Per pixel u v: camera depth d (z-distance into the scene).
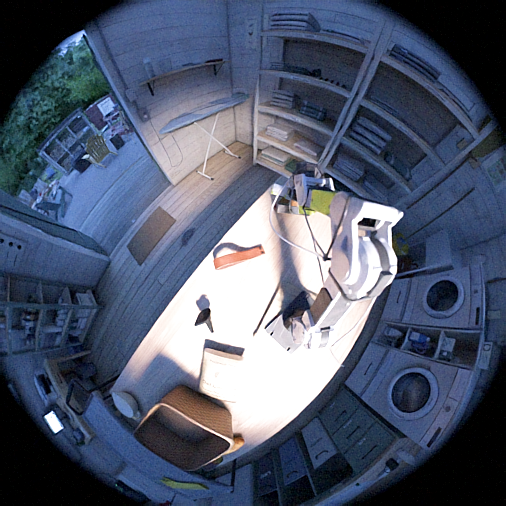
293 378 0.317
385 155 0.718
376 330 1.064
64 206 1.806
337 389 0.874
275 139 1.272
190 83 0.751
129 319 1.120
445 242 0.579
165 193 1.648
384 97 0.403
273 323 0.362
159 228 1.468
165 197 1.624
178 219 1.509
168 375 0.309
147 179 1.772
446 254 0.539
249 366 0.336
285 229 0.478
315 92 0.761
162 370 0.314
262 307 0.397
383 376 0.569
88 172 2.176
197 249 1.392
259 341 0.363
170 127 0.830
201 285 0.417
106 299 1.168
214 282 0.421
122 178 1.847
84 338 0.850
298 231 0.477
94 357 0.860
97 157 1.813
